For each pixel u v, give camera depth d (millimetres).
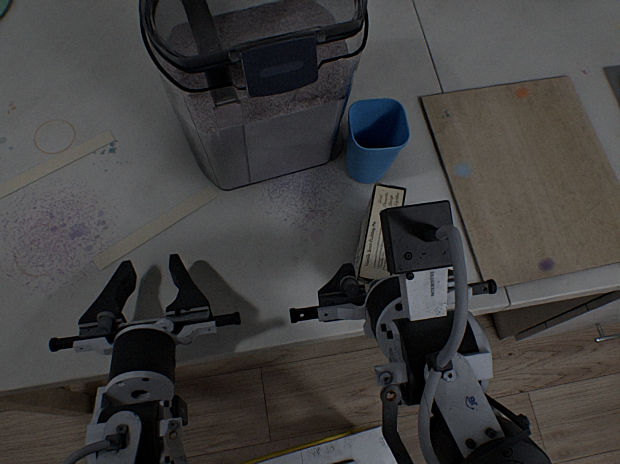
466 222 628
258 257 603
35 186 619
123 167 635
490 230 626
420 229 325
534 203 643
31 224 601
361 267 512
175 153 646
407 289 329
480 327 335
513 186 651
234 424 1279
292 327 575
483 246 618
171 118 665
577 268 615
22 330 557
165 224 610
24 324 559
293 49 418
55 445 1237
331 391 1322
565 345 1401
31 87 670
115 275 536
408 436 1292
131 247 597
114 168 634
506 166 661
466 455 311
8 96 663
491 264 610
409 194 644
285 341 569
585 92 720
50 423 1254
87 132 650
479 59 730
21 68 680
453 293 442
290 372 1334
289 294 589
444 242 325
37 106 660
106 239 600
